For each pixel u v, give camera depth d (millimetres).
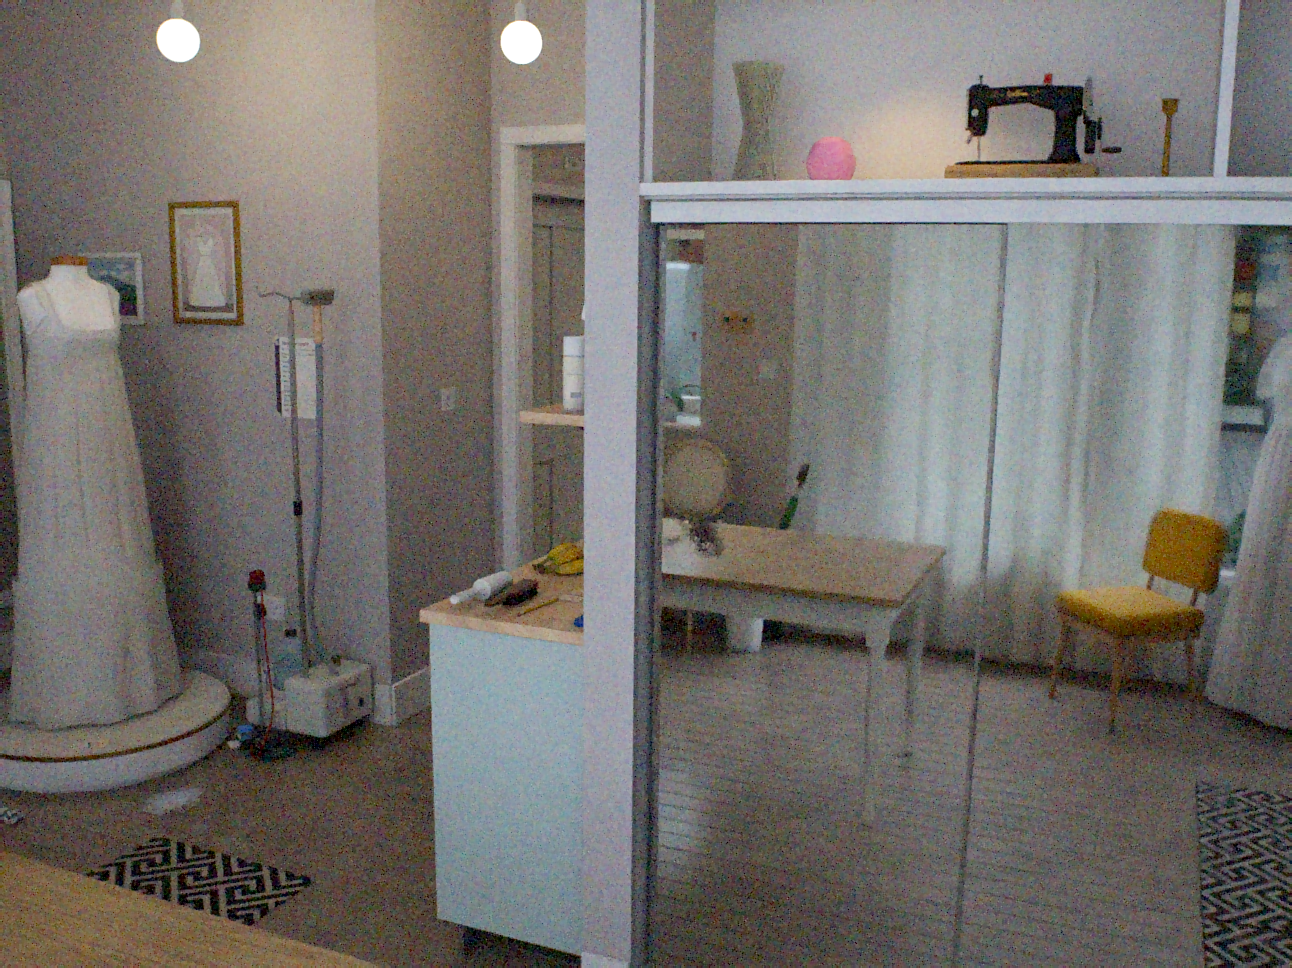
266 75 4264
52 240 4811
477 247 4782
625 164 2389
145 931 1689
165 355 4664
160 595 4229
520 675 2775
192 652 4846
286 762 4150
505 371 4937
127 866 3384
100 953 1629
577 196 5508
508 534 5059
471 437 4864
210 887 3282
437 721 2892
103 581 3983
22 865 1866
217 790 3913
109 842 3534
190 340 4601
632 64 2349
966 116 2286
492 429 5012
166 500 4786
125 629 4061
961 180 2141
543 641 2735
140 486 4167
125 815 3717
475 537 4959
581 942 2831
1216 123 2052
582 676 2709
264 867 3402
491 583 2938
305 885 3307
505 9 4689
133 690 4104
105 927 1695
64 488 3909
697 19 2546
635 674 2581
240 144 4358
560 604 2912
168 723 4085
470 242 4731
